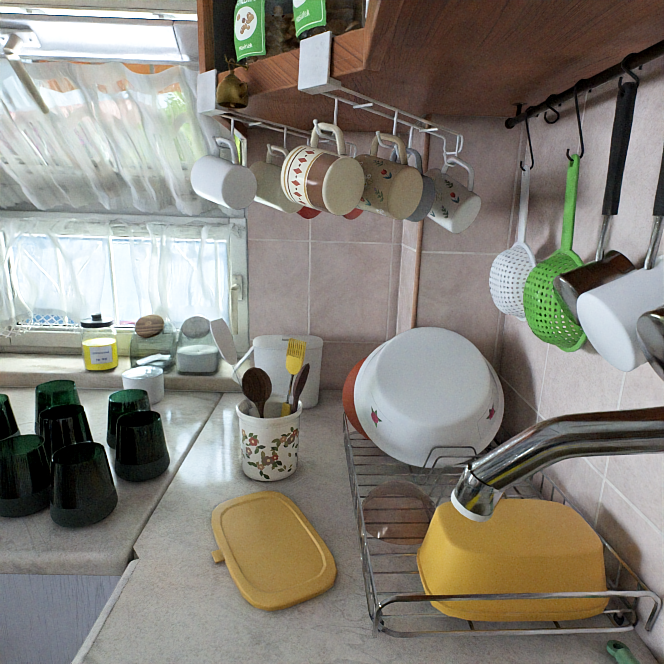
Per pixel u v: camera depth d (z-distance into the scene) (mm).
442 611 523
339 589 581
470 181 764
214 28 754
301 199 636
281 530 675
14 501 680
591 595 483
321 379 1223
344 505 748
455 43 498
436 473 849
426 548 573
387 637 517
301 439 958
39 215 1205
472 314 958
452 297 949
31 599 665
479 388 792
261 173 819
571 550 511
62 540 650
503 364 963
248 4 684
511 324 927
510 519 560
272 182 798
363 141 1077
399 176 625
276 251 1137
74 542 647
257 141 1073
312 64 563
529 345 841
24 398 1114
